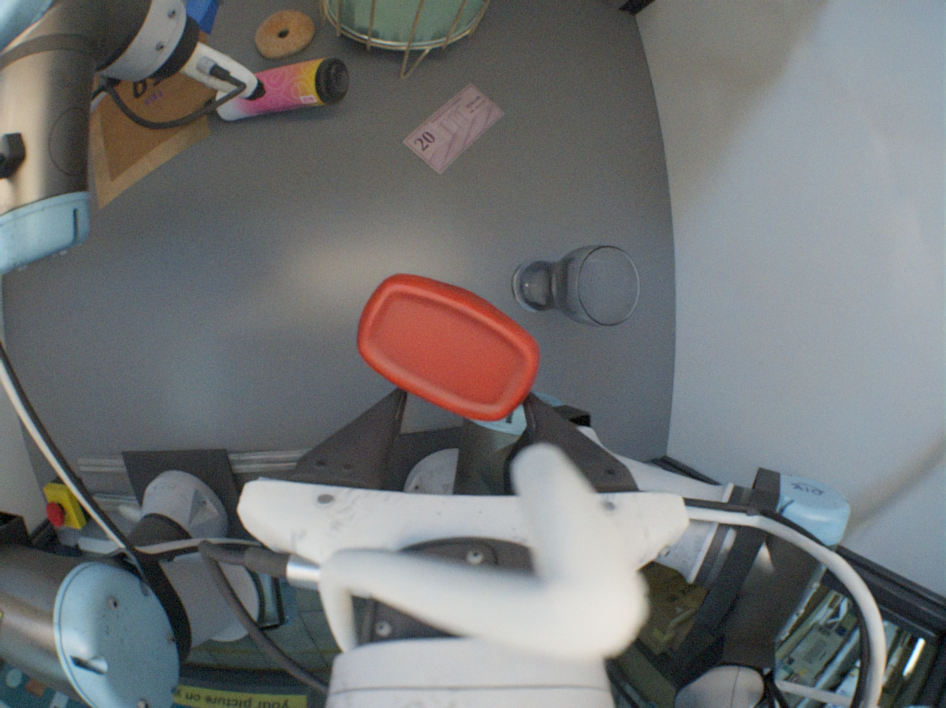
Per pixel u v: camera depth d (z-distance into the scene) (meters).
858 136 0.221
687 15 0.396
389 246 0.452
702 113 0.451
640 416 0.601
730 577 0.162
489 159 0.473
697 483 0.218
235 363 0.413
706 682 0.134
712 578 0.172
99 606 0.062
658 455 0.630
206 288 0.390
